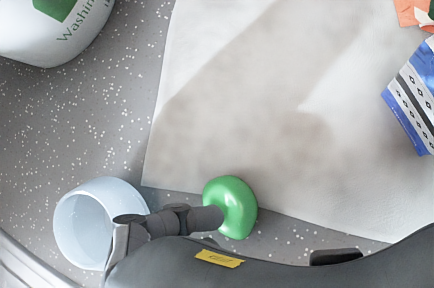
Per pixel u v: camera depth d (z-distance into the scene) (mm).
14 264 296
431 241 56
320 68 232
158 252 91
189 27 260
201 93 254
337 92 228
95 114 279
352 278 63
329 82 230
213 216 171
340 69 228
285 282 71
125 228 141
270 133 238
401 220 209
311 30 235
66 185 283
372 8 223
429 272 51
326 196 224
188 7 262
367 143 220
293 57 237
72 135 285
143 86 269
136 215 156
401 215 209
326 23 232
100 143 276
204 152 250
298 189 230
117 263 100
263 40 244
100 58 283
